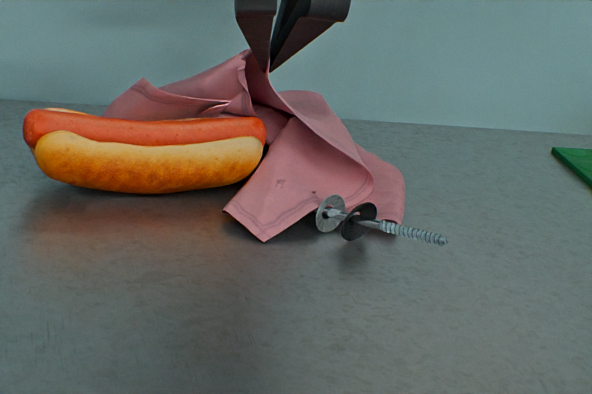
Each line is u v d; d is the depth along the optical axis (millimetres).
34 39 701
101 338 456
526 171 714
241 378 444
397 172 632
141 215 570
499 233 616
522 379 474
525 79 793
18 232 532
